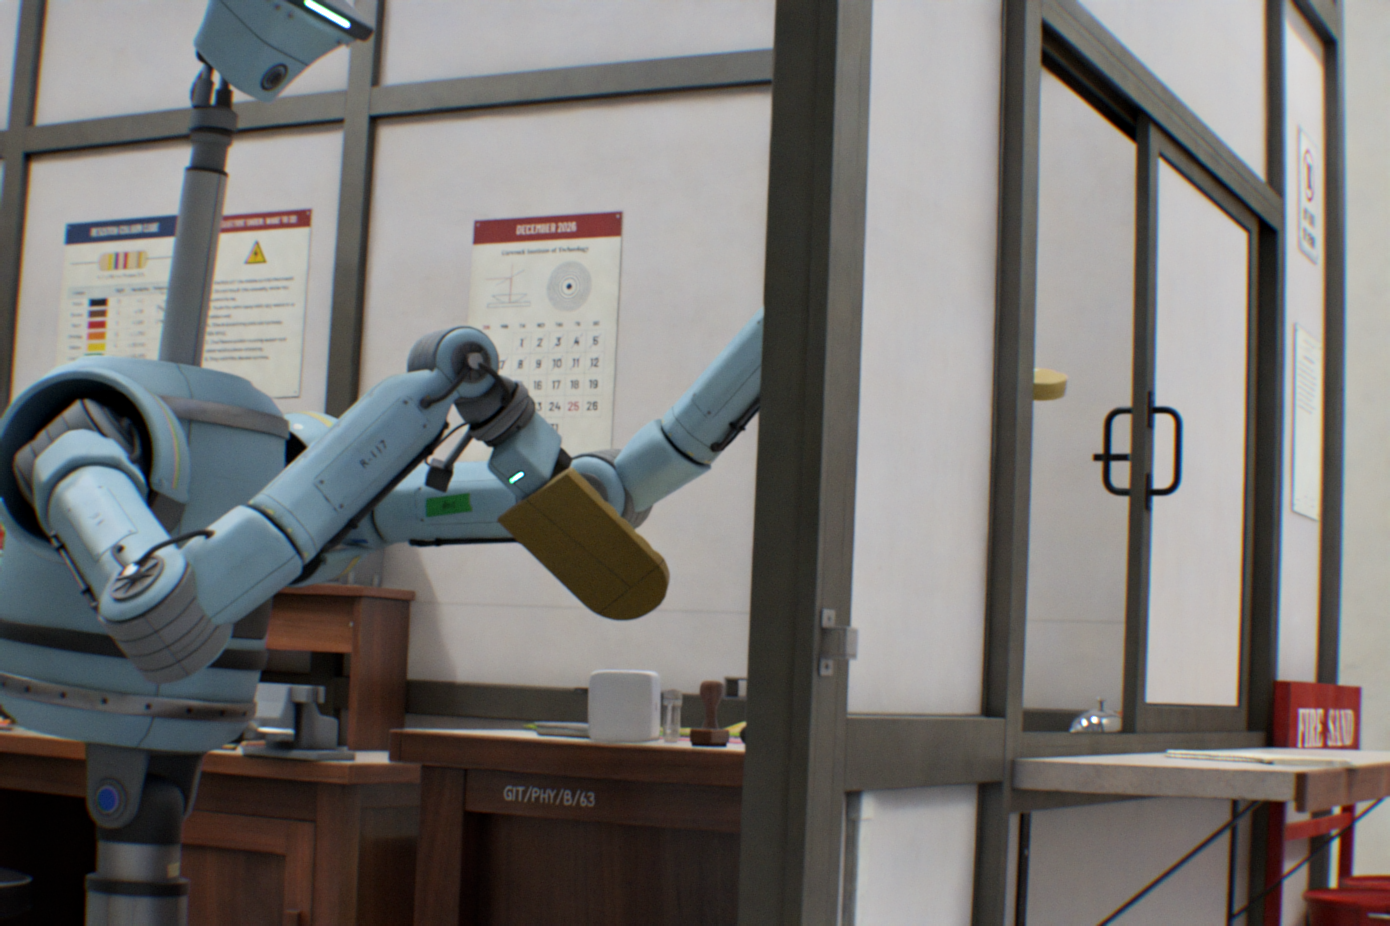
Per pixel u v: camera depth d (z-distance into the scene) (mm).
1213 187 3072
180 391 2541
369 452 2117
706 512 4346
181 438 2441
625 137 4511
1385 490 5010
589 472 2665
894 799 2071
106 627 2040
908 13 2108
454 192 4681
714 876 2273
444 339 2167
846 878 1965
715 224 4401
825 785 1867
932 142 2159
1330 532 3784
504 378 2196
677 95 4468
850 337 1914
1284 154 3442
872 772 1958
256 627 2616
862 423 2003
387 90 4755
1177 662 2910
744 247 4367
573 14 4597
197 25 5048
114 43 5158
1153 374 2786
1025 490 2319
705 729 2281
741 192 4382
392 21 4801
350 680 4642
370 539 2801
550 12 4623
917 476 2120
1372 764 2487
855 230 1925
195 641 2045
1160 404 2833
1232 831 3229
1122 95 2746
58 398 2469
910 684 2105
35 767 4206
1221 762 2410
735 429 2615
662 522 4386
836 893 1889
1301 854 3685
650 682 2308
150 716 2516
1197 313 3003
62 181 5184
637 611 2259
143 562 2050
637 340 4451
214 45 2646
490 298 4611
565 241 4545
